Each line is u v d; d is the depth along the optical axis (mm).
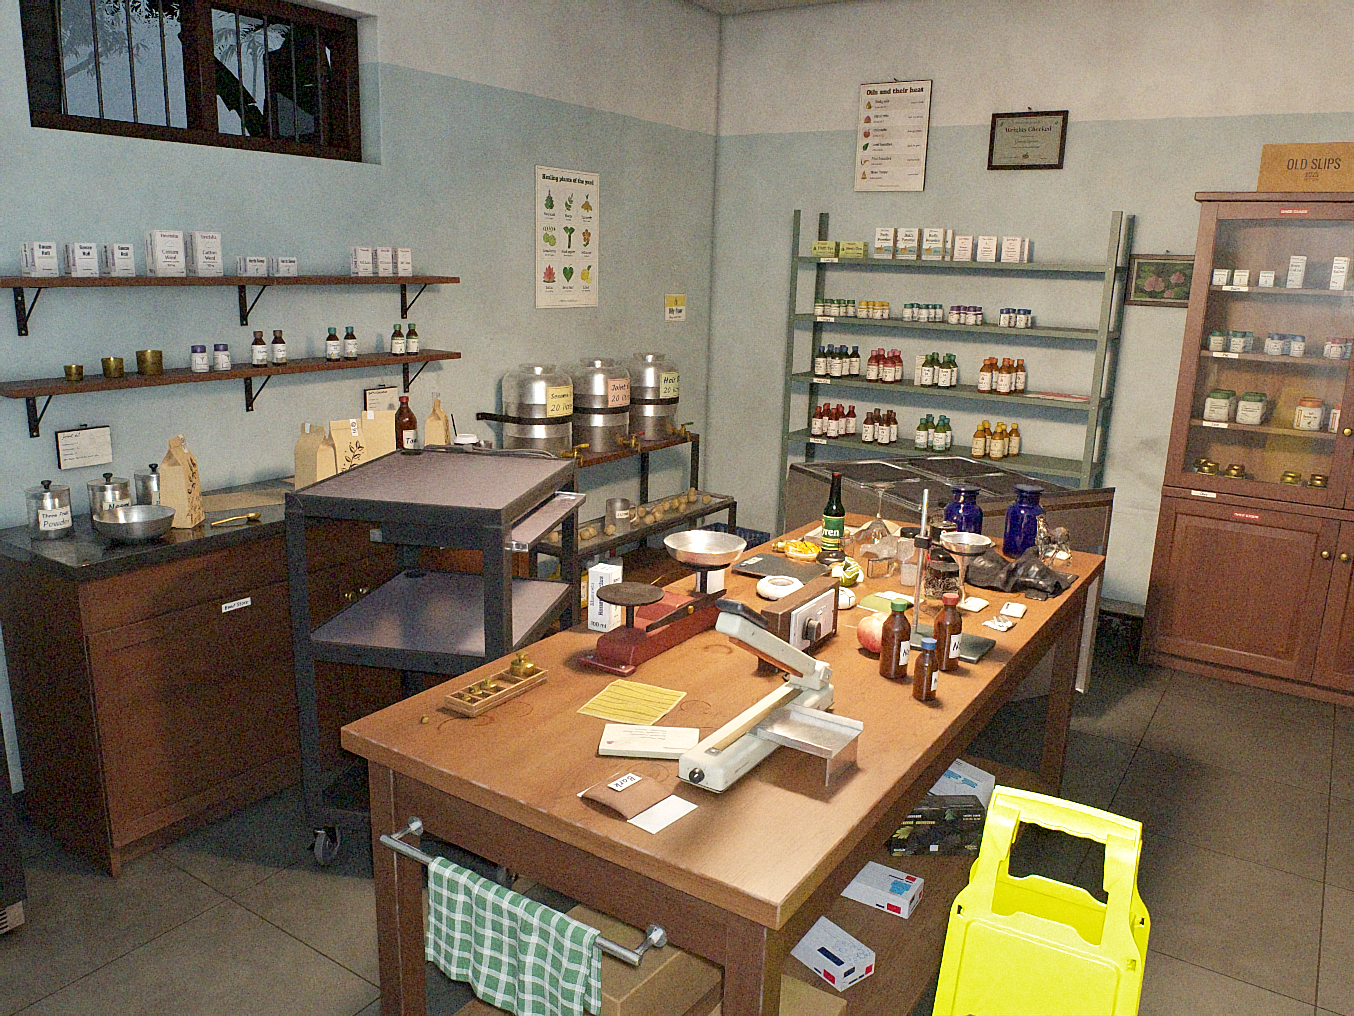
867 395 5253
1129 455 4607
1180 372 4103
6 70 2609
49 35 6557
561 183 4472
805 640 2076
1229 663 4198
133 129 3008
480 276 4157
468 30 3898
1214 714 3929
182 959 2400
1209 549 4164
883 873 2477
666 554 5266
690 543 2337
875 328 5164
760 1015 1371
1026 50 4533
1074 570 2760
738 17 5263
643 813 1481
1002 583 2560
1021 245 4432
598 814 1479
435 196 3892
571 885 1540
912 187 4913
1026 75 4552
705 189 5442
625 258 4950
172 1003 2256
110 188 2880
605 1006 1888
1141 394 4533
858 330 5216
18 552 2618
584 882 1524
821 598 2113
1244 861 2937
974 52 4656
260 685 2996
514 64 4130
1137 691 4130
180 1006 2248
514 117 4177
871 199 5052
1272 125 4074
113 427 2995
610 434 4554
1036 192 4621
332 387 3632
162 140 3087
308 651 2593
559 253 4533
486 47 3989
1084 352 4634
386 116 3643
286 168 3341
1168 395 4472
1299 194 3752
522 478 2786
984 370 4605
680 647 2129
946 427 4849
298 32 9148
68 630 2583
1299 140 4033
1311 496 3926
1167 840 3040
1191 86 4206
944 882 2532
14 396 2588
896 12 4816
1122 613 4468
